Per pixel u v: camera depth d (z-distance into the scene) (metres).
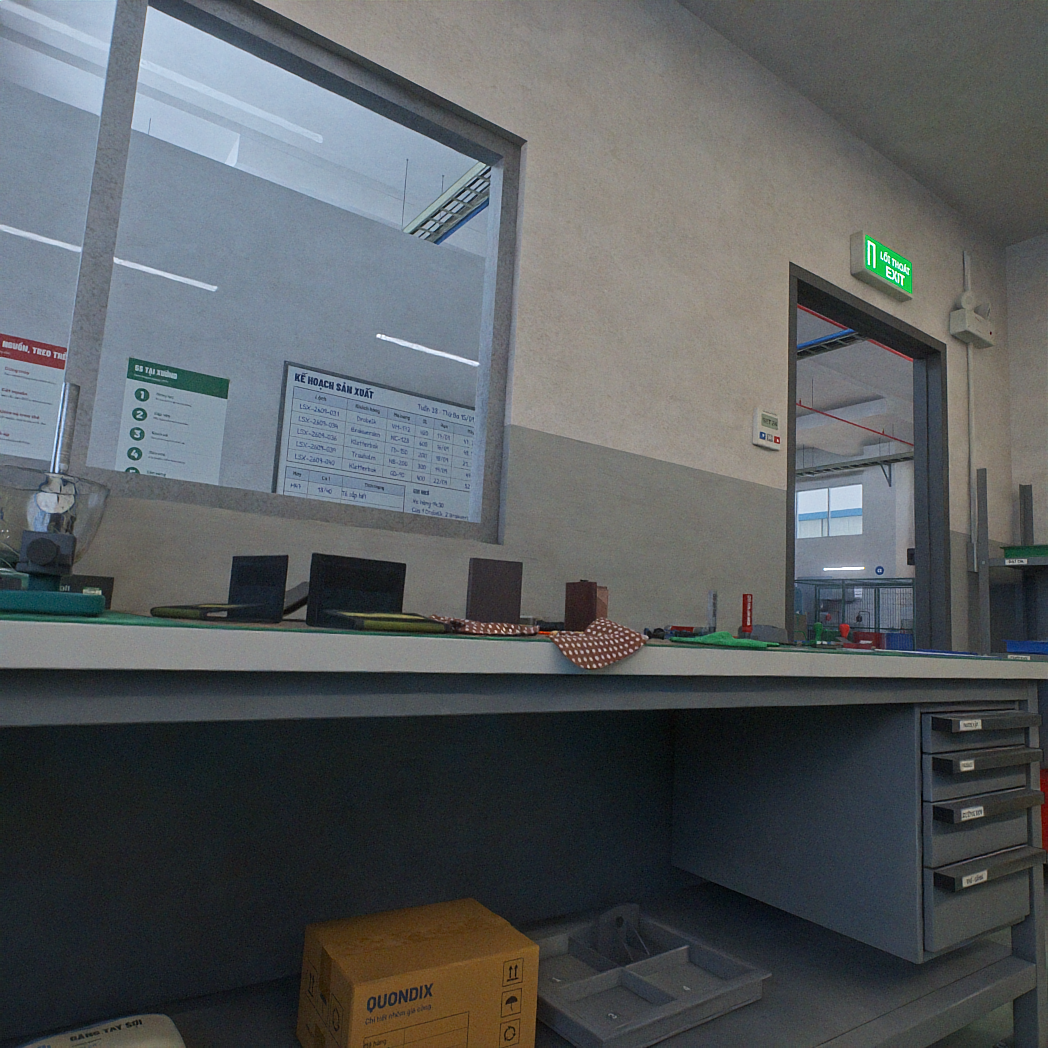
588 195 2.021
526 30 1.936
